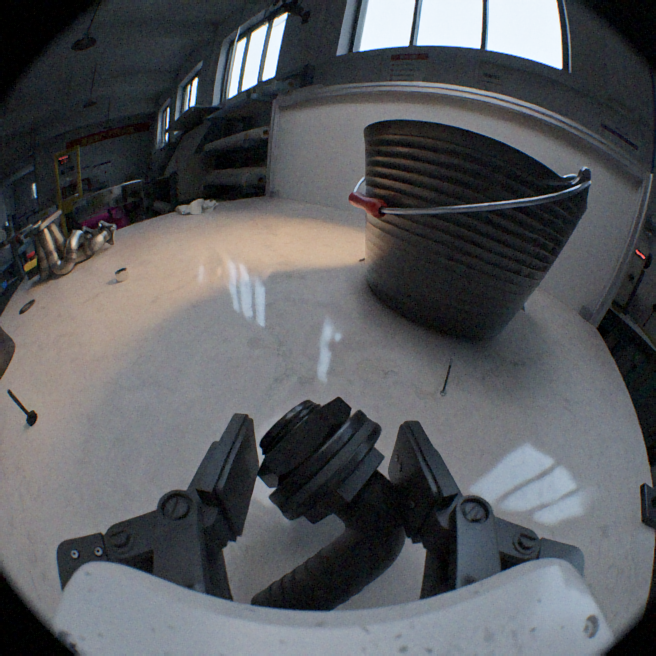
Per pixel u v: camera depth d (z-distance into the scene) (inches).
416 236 8.69
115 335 7.91
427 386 8.41
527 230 6.20
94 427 4.59
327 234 22.39
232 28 43.99
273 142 36.32
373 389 8.03
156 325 8.93
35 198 131.66
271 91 41.82
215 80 73.64
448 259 8.37
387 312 12.09
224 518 1.99
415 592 3.08
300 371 8.25
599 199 12.58
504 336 12.08
